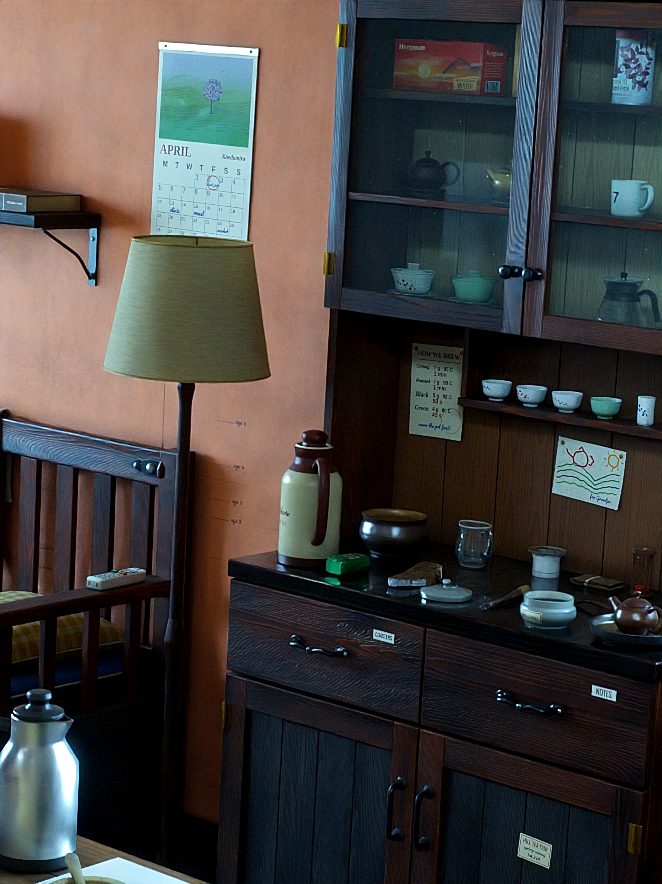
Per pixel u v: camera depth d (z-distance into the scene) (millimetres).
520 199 4263
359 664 4307
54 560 5495
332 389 4633
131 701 5195
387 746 4282
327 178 4902
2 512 5615
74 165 5401
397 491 4822
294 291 4992
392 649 4252
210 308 4647
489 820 4151
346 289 4557
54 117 5430
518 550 4632
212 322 4648
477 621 4115
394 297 4480
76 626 5184
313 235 4942
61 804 3021
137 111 5250
